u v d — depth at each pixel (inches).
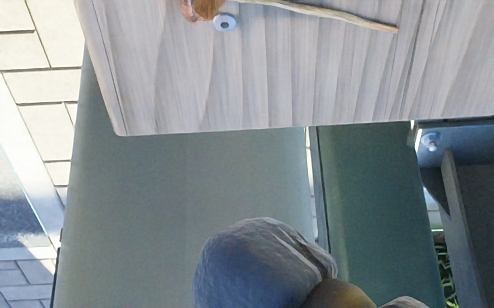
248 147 24.37
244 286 3.83
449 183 66.50
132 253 22.46
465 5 10.12
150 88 11.31
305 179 25.01
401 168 48.93
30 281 88.04
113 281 21.98
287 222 23.12
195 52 10.71
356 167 49.17
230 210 23.09
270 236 4.02
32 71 58.97
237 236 3.96
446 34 10.55
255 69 11.02
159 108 11.70
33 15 54.18
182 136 24.77
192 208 23.21
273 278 3.77
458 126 64.83
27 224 77.51
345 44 10.65
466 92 11.57
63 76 59.45
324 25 10.34
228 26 10.31
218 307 3.98
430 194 68.29
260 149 24.36
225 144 24.49
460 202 63.91
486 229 65.73
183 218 23.03
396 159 49.34
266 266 3.81
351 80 11.27
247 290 3.83
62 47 56.83
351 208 47.48
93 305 21.60
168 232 22.79
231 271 3.86
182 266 22.12
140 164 24.24
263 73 11.10
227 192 23.46
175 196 23.49
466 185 68.31
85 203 23.53
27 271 85.98
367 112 11.90
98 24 10.23
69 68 58.83
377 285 44.48
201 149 24.43
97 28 10.29
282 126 12.15
